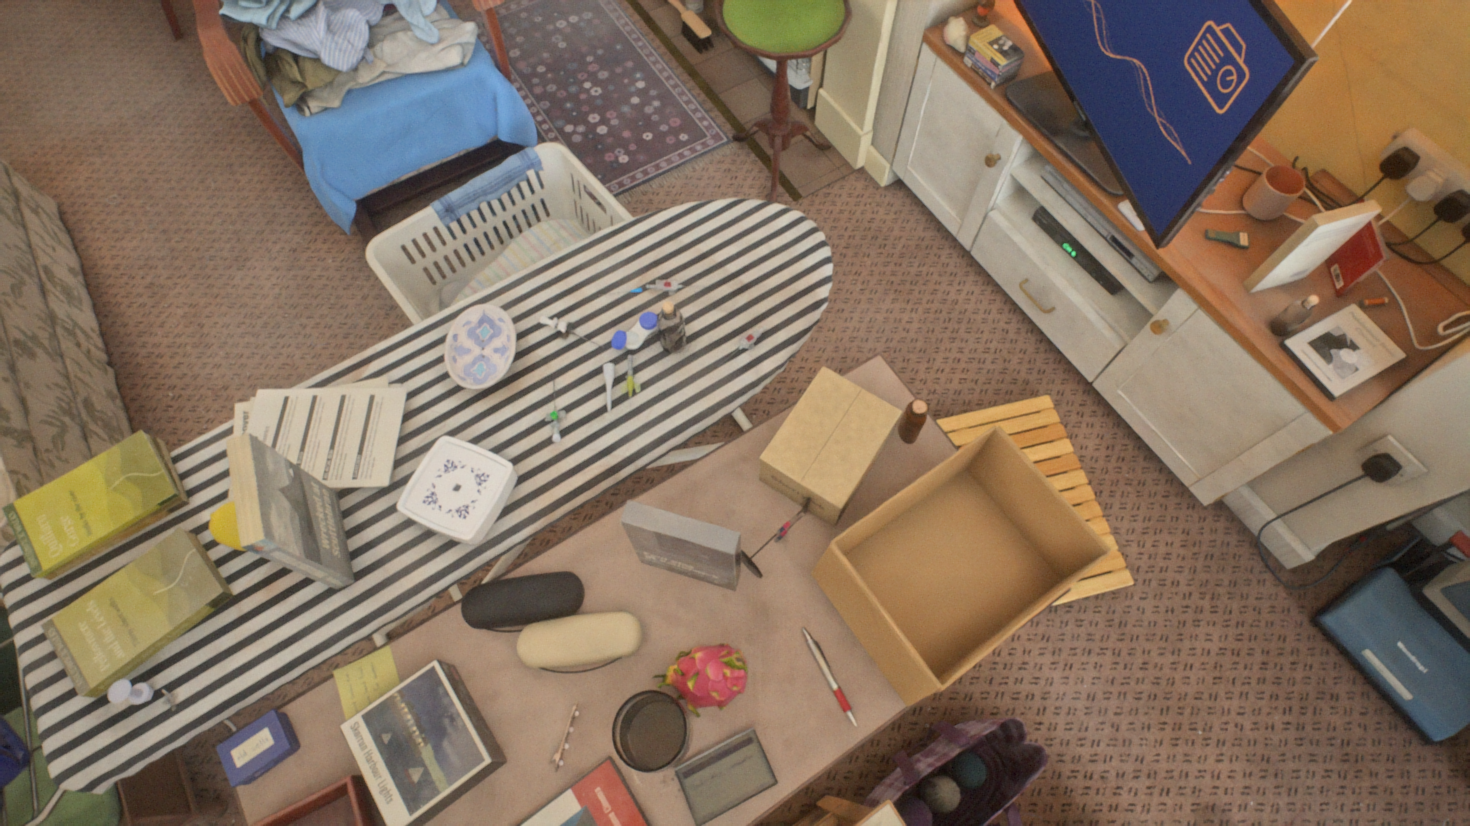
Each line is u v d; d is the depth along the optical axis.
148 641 0.905
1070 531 0.945
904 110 2.008
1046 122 1.641
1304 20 1.515
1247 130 1.185
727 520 1.065
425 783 0.860
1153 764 1.598
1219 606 1.743
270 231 2.154
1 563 0.966
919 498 1.049
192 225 2.159
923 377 1.987
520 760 0.930
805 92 2.244
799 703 0.963
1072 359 1.916
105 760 0.871
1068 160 1.616
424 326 1.126
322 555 0.897
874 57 1.947
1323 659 1.696
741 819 0.907
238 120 2.333
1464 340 1.415
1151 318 1.624
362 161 1.933
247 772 0.893
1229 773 1.593
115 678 0.901
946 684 0.834
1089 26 1.504
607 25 2.534
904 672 0.879
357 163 1.931
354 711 0.949
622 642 0.954
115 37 2.479
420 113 1.931
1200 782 1.585
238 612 0.946
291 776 0.918
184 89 2.385
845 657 0.988
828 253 1.200
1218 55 1.211
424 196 2.218
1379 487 1.489
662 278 1.171
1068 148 1.609
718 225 1.217
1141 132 1.423
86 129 2.307
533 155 1.972
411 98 1.898
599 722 0.950
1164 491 1.862
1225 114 1.222
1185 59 1.280
